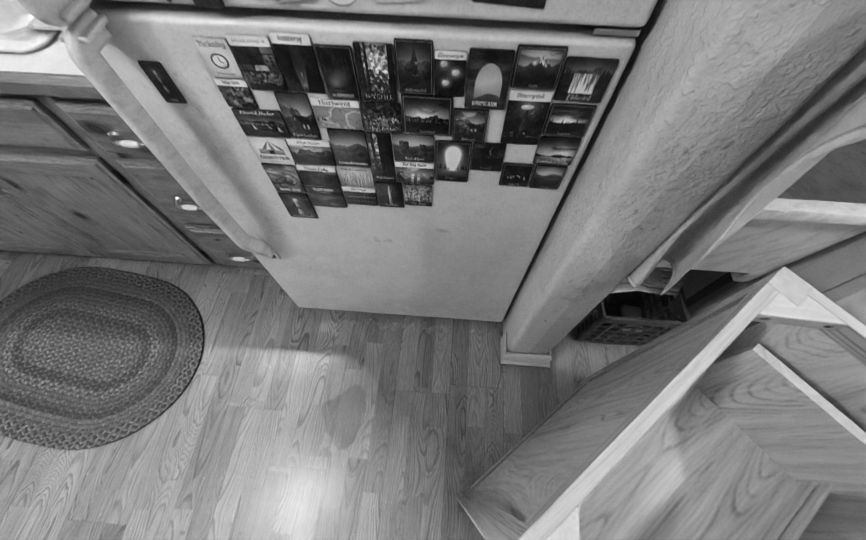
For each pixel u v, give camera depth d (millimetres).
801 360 644
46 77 731
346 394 1334
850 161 808
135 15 488
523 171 679
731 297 687
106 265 1568
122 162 946
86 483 1200
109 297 1492
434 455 1246
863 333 546
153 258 1415
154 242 1318
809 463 649
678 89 405
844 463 594
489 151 642
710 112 418
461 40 481
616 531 659
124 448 1248
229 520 1157
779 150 508
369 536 1141
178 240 1274
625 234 638
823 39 343
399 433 1276
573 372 1377
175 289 1511
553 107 556
